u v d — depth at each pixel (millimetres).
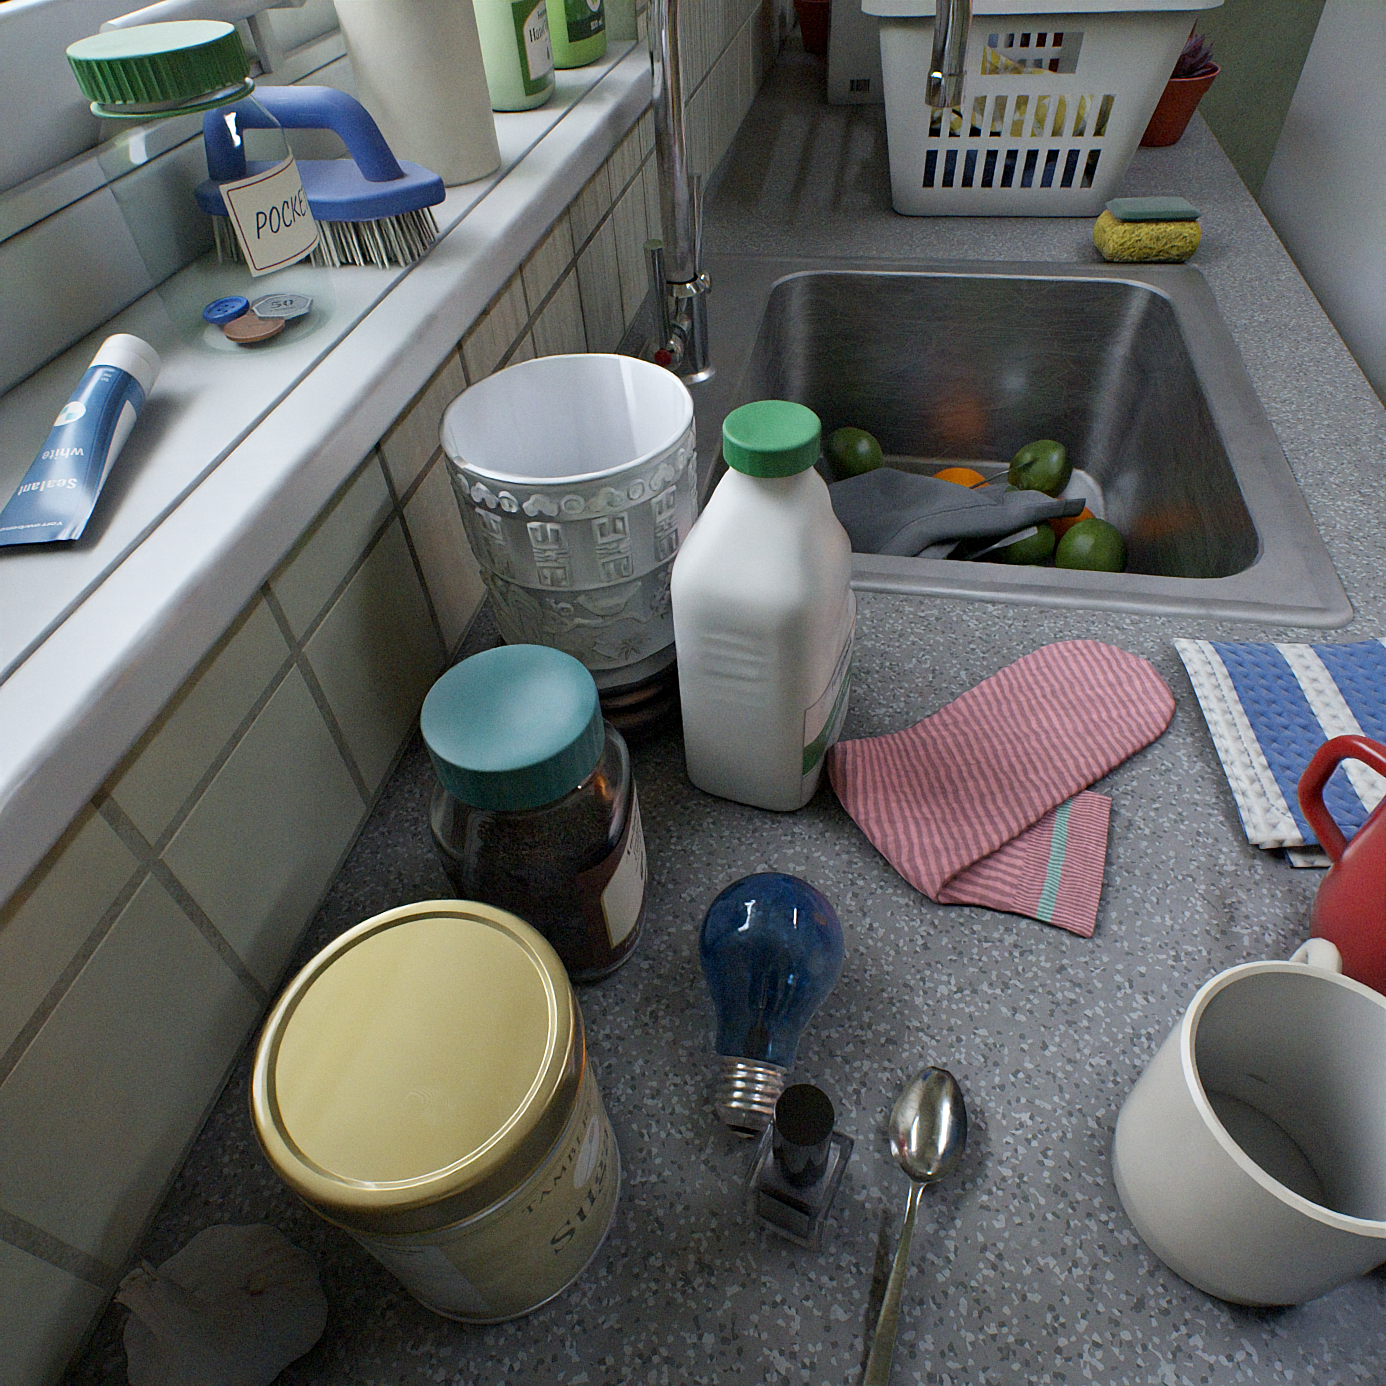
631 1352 321
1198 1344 315
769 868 456
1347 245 1138
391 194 451
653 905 444
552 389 481
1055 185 998
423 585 526
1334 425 708
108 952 323
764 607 382
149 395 390
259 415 374
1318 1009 314
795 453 367
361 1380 319
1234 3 1756
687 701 442
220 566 310
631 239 857
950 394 1009
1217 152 1154
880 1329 316
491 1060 264
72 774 258
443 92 527
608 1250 343
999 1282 330
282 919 423
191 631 299
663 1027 402
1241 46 1798
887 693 534
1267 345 801
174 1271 308
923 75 932
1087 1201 347
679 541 449
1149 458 863
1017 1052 387
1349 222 1129
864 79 1349
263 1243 315
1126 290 906
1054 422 1008
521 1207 270
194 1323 290
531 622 459
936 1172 350
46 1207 307
